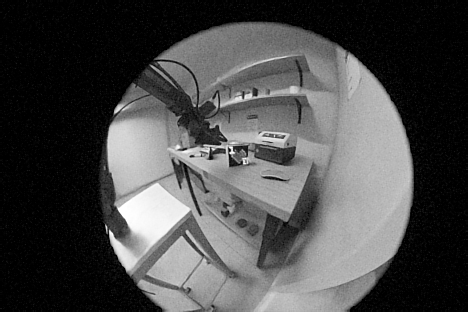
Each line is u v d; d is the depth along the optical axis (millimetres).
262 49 457
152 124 1361
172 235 145
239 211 1119
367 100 89
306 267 247
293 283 240
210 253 288
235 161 429
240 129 1103
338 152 428
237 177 351
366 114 112
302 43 251
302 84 521
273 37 303
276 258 791
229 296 431
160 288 254
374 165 99
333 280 120
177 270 505
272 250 876
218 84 770
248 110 935
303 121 684
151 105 1039
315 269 178
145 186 1622
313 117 619
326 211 375
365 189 121
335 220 234
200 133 243
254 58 565
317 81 439
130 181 1196
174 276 437
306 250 382
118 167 804
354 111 188
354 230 115
